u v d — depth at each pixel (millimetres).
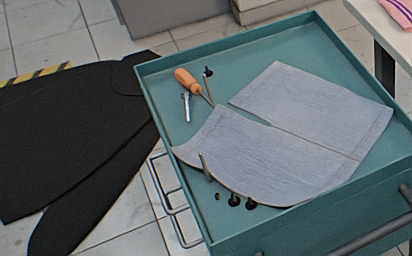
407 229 1071
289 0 2581
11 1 2645
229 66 1123
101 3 2644
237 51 1158
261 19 2562
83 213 1777
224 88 1076
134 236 1739
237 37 1154
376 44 1349
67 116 2084
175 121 1011
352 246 873
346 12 2623
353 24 2555
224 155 952
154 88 1073
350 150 964
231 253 828
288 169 932
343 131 996
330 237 944
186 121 1002
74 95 2164
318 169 933
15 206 1798
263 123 1011
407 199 943
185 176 921
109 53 2378
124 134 2018
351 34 2501
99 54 2373
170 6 2442
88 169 1900
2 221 1758
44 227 1740
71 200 1818
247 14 2507
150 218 1788
